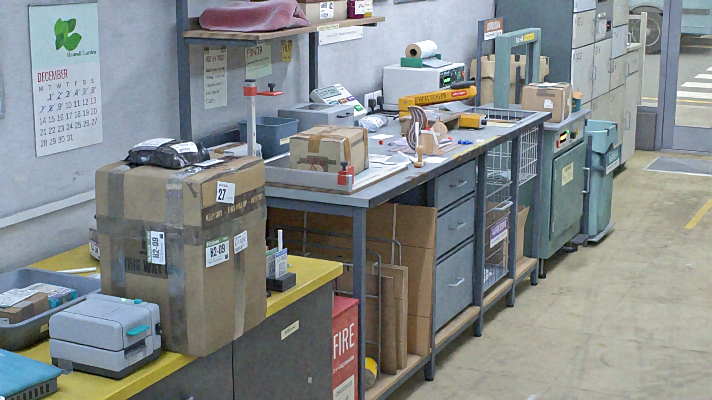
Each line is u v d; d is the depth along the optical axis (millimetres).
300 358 3098
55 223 3295
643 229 6445
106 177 2487
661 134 8839
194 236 2412
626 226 6512
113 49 3454
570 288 5356
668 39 8689
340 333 3419
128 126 3564
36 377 2222
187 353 2489
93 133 3405
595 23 6807
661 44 8691
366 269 3955
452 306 4448
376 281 3833
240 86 4148
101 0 3377
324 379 3249
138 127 3612
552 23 6448
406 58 5147
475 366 4378
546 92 5385
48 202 3257
